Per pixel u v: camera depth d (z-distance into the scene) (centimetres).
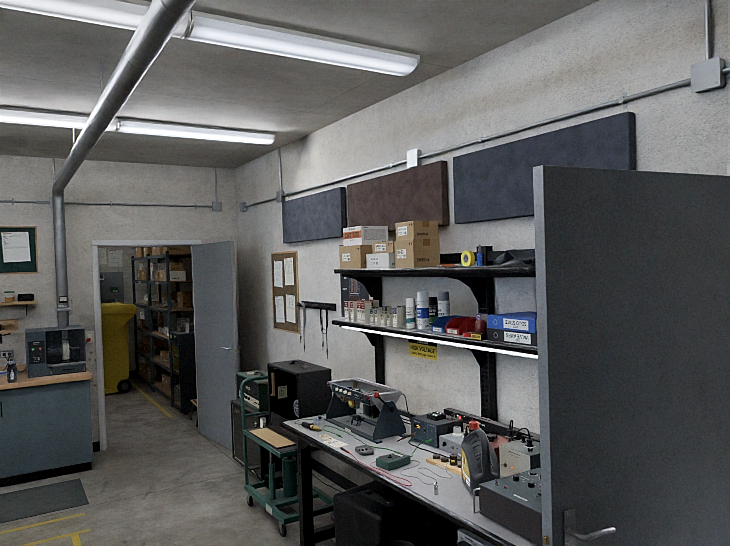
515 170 291.5
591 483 169.1
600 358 170.4
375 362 408.5
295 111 421.0
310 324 507.2
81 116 408.9
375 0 247.1
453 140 338.9
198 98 381.2
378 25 273.2
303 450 363.2
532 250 263.1
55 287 564.5
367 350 428.5
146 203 608.4
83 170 577.3
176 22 180.7
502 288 309.9
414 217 364.3
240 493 464.1
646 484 179.0
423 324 318.8
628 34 243.0
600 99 255.4
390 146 393.6
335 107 413.6
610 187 171.9
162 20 179.3
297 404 417.2
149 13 182.1
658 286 180.9
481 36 290.6
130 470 525.7
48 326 561.4
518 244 299.1
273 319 573.3
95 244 582.0
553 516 162.9
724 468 195.2
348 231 382.7
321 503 439.7
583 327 167.5
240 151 560.0
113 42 283.5
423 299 318.6
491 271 265.4
